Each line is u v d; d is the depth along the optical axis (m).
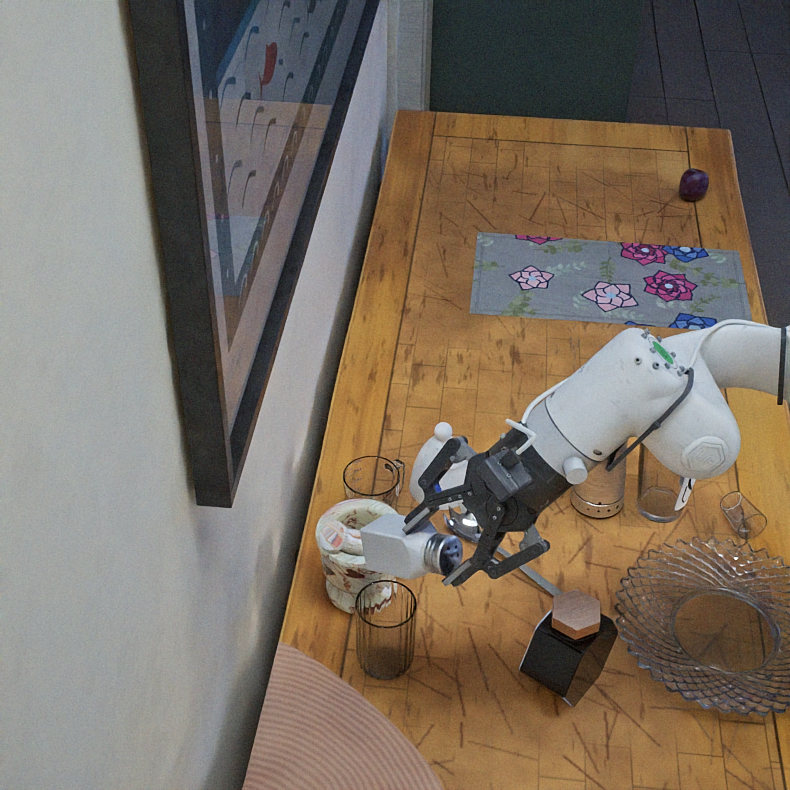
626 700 1.307
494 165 2.171
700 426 1.029
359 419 1.642
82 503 0.725
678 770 1.242
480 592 1.419
